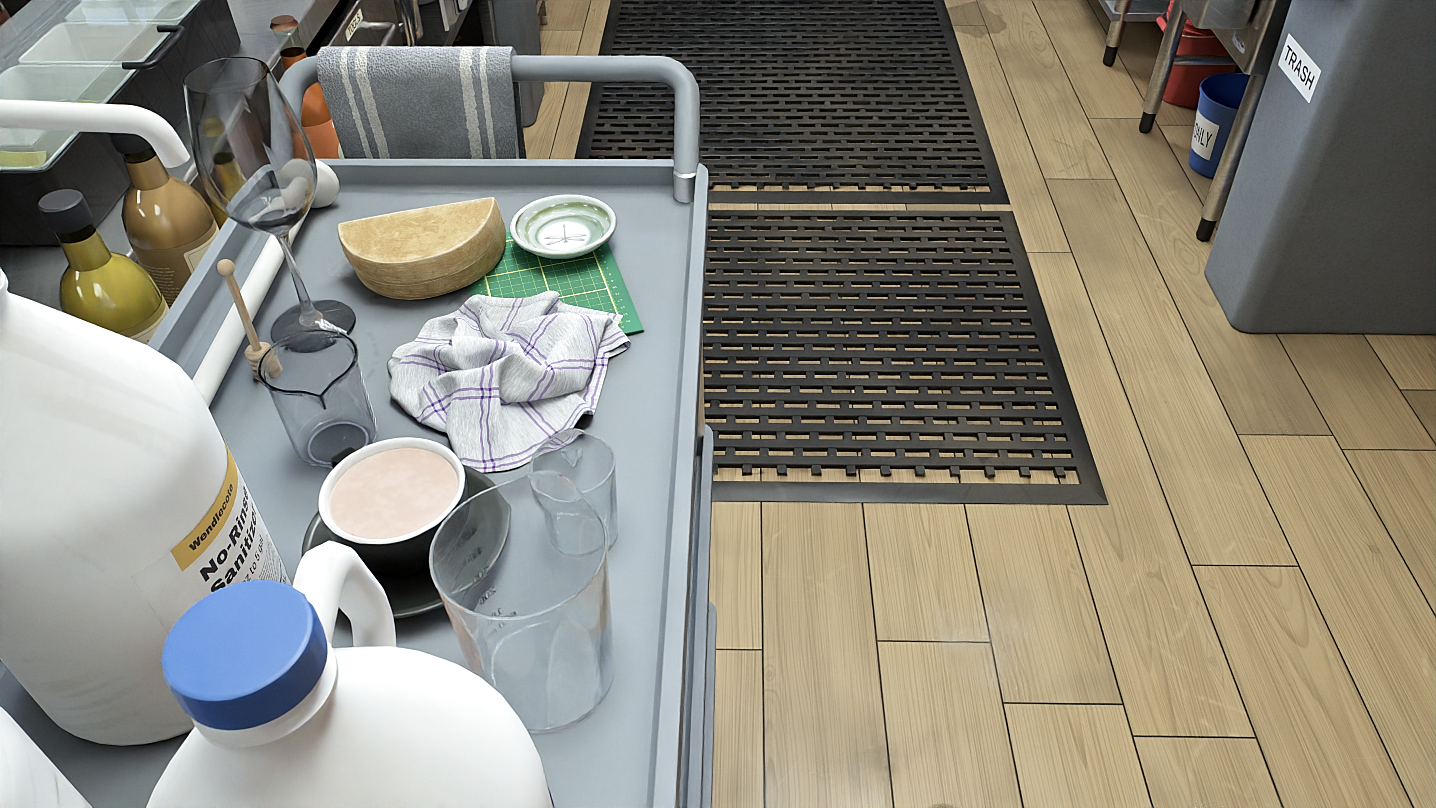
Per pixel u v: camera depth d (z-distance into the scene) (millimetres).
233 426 812
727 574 1768
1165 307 2278
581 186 1049
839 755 1530
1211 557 1786
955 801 1479
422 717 368
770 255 2409
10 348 485
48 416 492
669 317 905
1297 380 2105
